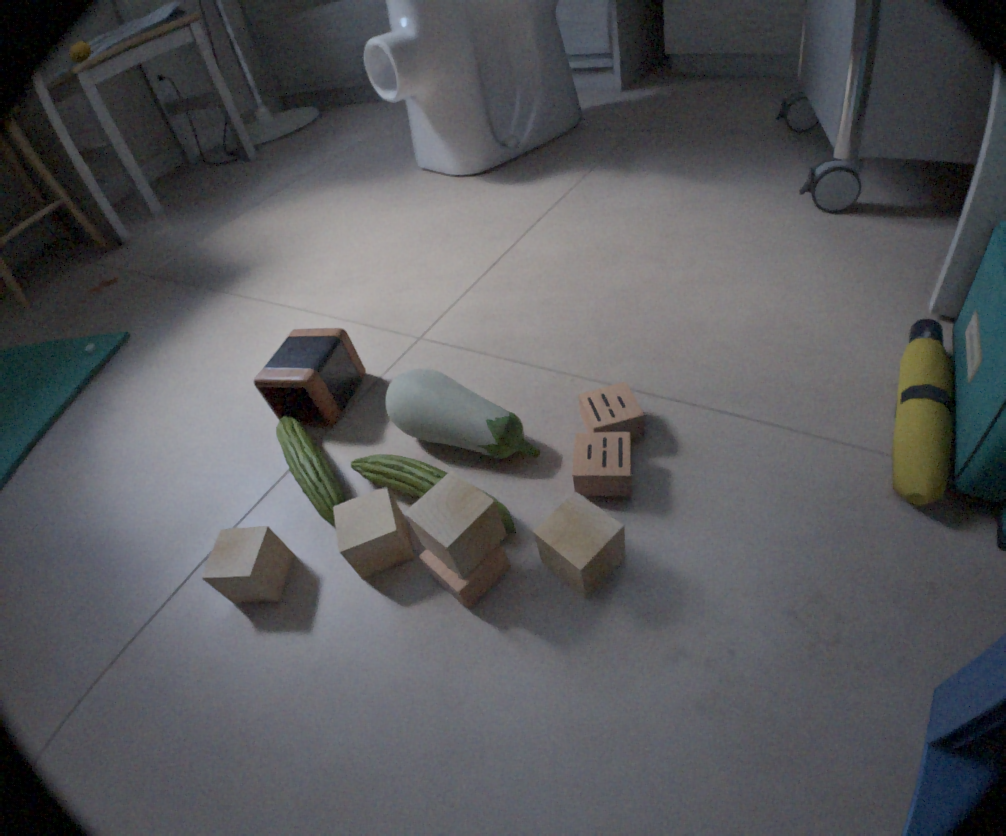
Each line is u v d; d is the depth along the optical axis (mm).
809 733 320
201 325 852
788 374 546
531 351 646
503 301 735
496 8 939
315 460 526
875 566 388
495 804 325
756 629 375
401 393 523
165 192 1547
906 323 568
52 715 405
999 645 246
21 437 708
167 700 407
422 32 916
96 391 775
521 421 565
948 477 427
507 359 645
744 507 447
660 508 461
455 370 646
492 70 1063
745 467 475
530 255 813
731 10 1197
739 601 392
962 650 330
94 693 418
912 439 414
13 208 1352
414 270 844
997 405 340
